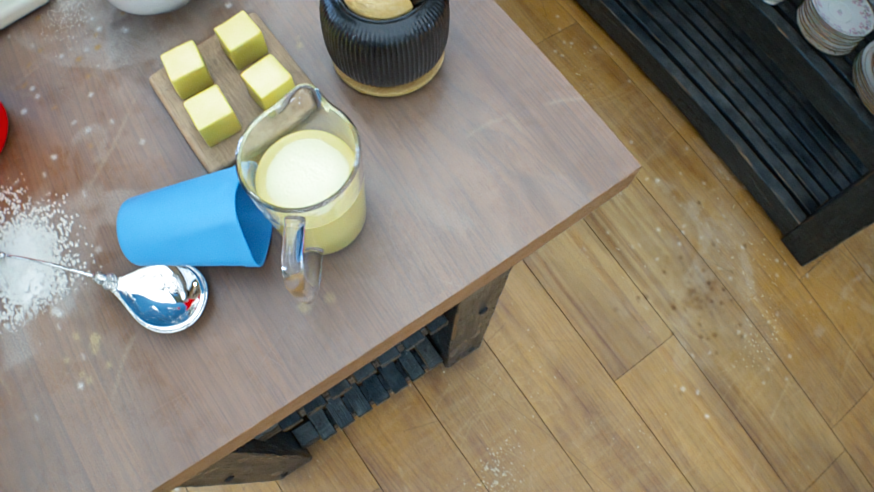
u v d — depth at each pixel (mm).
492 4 554
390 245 477
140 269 456
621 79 1645
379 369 1286
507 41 540
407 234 480
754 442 1336
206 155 487
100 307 456
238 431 429
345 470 1311
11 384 434
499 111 517
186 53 485
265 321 456
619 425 1350
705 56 1572
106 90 521
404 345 938
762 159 1475
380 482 1304
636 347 1408
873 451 1324
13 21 540
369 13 442
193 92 501
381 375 1302
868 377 1384
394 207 487
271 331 454
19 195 486
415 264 472
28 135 506
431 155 502
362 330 455
